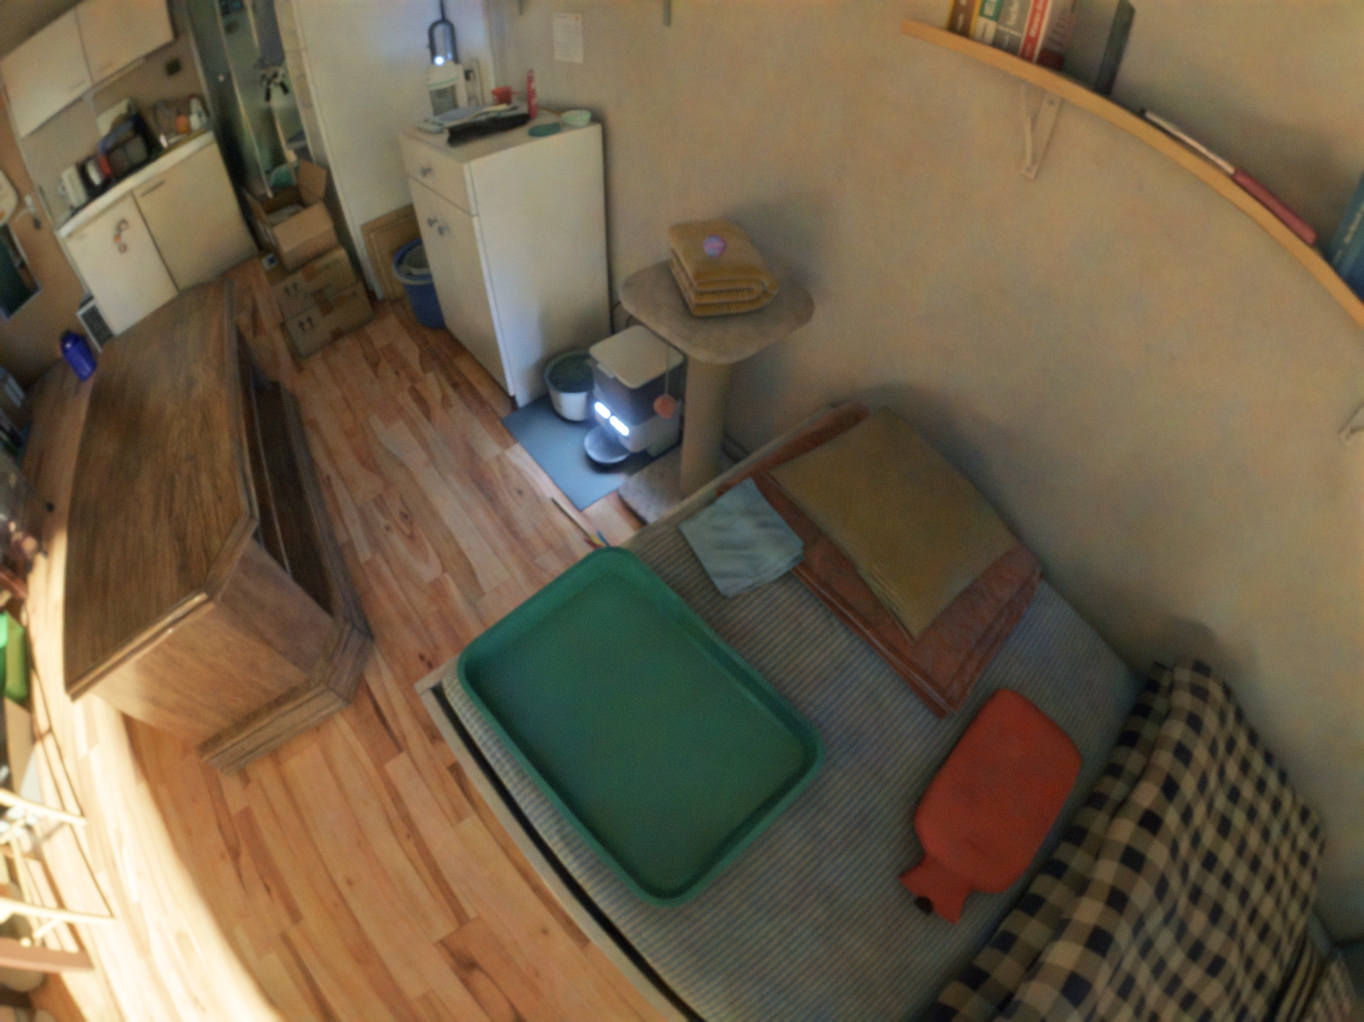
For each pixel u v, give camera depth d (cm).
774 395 132.2
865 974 52.3
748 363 133.2
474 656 72.9
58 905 66.1
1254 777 49.3
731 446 157.1
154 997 62.7
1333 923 34.1
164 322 116.1
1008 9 34.3
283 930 84.1
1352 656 37.7
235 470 85.0
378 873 95.7
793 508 88.0
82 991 52.8
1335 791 40.7
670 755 68.4
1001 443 87.6
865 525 77.2
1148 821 47.8
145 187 165.2
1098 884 45.2
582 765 67.3
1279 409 41.8
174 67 152.8
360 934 87.2
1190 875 43.8
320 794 103.9
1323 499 39.1
